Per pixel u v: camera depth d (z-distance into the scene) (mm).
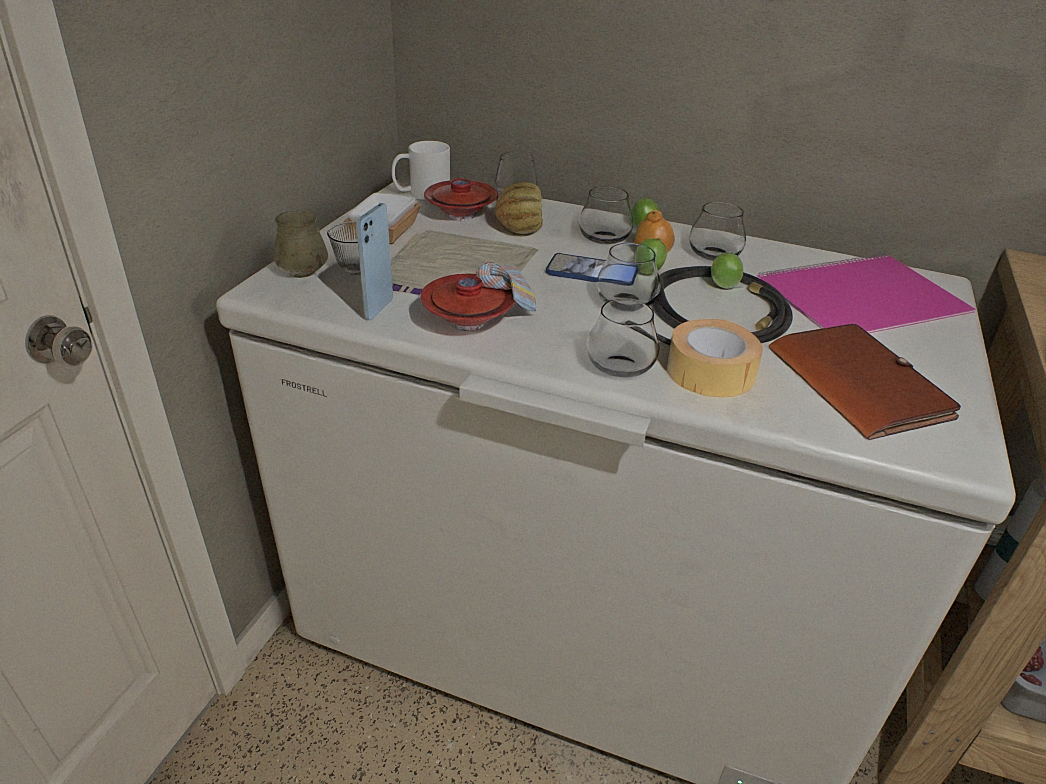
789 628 1127
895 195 1422
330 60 1434
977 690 1223
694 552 1114
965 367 1102
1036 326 1149
